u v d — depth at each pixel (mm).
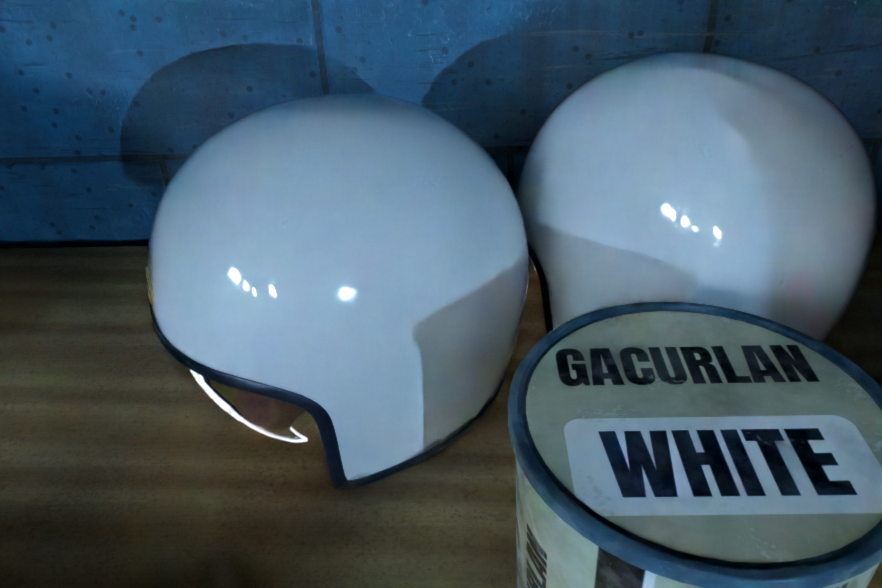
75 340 735
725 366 406
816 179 494
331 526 532
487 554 508
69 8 764
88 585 499
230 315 452
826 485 334
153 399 656
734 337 427
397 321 469
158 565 510
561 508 329
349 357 467
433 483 562
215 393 562
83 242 920
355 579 495
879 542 306
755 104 509
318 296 448
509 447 591
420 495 553
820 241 497
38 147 852
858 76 774
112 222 903
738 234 494
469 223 485
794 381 393
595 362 413
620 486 338
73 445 612
